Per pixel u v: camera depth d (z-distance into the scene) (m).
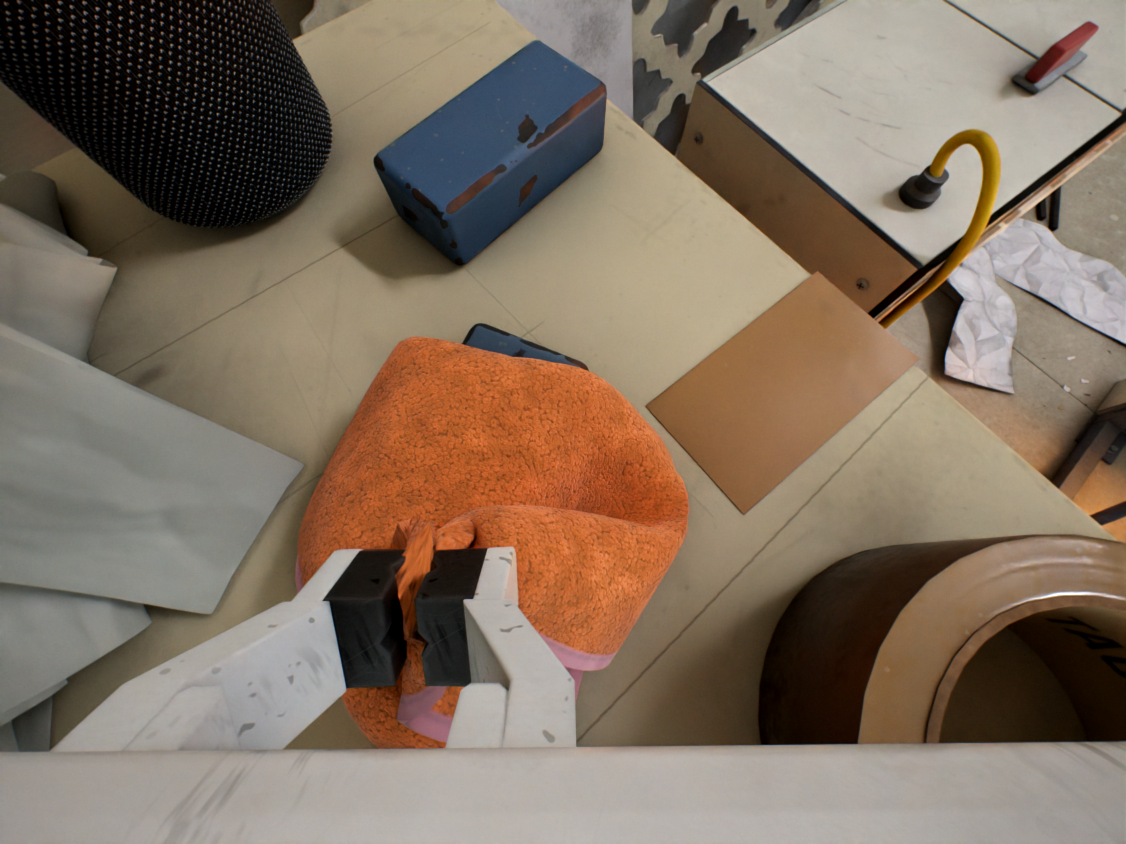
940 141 0.250
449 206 0.153
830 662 0.104
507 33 0.223
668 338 0.169
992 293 1.038
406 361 0.124
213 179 0.160
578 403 0.124
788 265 0.178
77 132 0.141
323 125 0.184
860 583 0.116
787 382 0.162
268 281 0.180
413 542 0.086
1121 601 0.094
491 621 0.067
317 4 0.313
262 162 0.165
